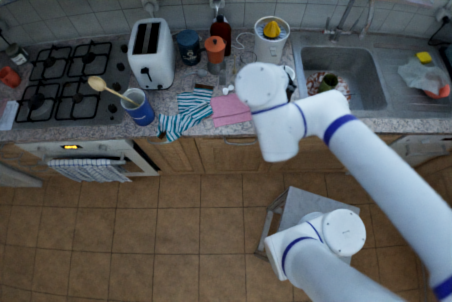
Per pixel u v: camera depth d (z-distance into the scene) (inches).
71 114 40.18
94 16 44.16
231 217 70.36
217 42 39.37
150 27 39.01
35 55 47.87
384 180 17.40
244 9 44.22
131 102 37.74
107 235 69.17
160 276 65.17
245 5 43.39
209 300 62.87
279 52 41.42
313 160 58.25
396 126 40.12
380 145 19.01
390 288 62.16
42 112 42.24
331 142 22.24
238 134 40.20
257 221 69.82
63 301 62.64
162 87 41.96
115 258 66.91
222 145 48.58
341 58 49.00
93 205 72.30
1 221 70.62
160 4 42.75
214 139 45.81
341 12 44.09
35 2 39.30
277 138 23.46
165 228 69.66
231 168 63.80
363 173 19.03
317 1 42.12
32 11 41.06
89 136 40.63
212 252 67.16
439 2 38.50
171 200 72.44
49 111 42.40
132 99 39.01
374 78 45.21
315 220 33.82
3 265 65.72
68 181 75.08
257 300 62.61
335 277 19.95
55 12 42.20
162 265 66.17
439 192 56.36
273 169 64.89
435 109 41.41
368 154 18.92
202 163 60.71
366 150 19.16
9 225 70.19
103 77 44.62
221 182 74.03
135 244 68.22
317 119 23.56
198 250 67.41
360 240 30.63
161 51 37.15
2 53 48.92
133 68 38.06
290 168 64.83
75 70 45.51
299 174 74.39
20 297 62.54
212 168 63.46
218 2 40.36
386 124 40.28
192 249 67.53
